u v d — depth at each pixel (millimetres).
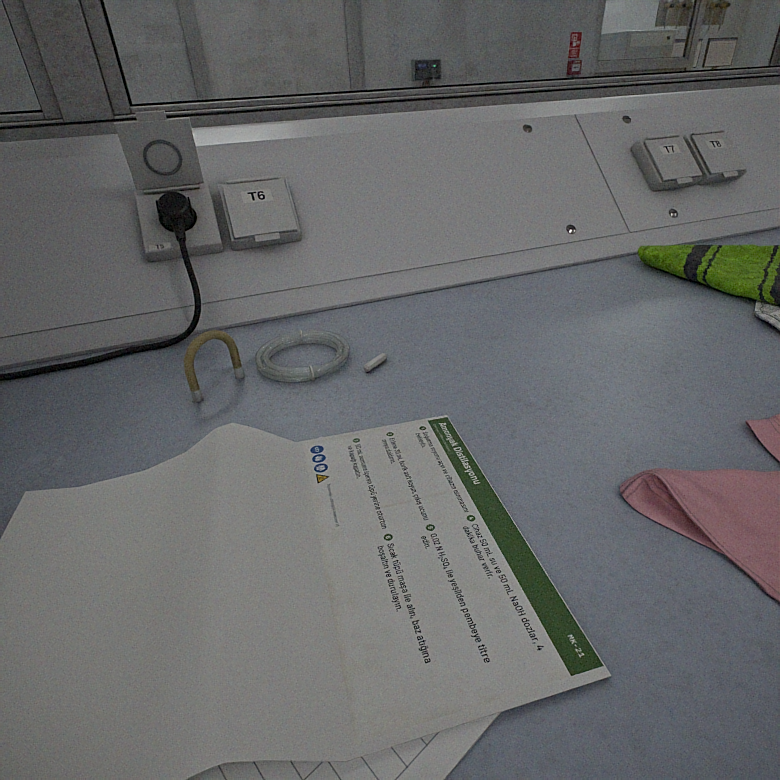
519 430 376
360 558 277
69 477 354
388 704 212
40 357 505
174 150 537
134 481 341
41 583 276
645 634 238
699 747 198
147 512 311
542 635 236
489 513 304
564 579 265
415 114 703
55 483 349
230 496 286
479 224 664
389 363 472
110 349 524
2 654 241
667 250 635
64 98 646
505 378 440
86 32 623
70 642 243
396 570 270
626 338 494
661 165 735
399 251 626
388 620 245
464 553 278
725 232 754
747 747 198
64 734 208
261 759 180
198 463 327
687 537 285
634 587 260
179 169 552
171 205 534
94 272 541
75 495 335
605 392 414
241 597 233
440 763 196
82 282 535
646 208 734
